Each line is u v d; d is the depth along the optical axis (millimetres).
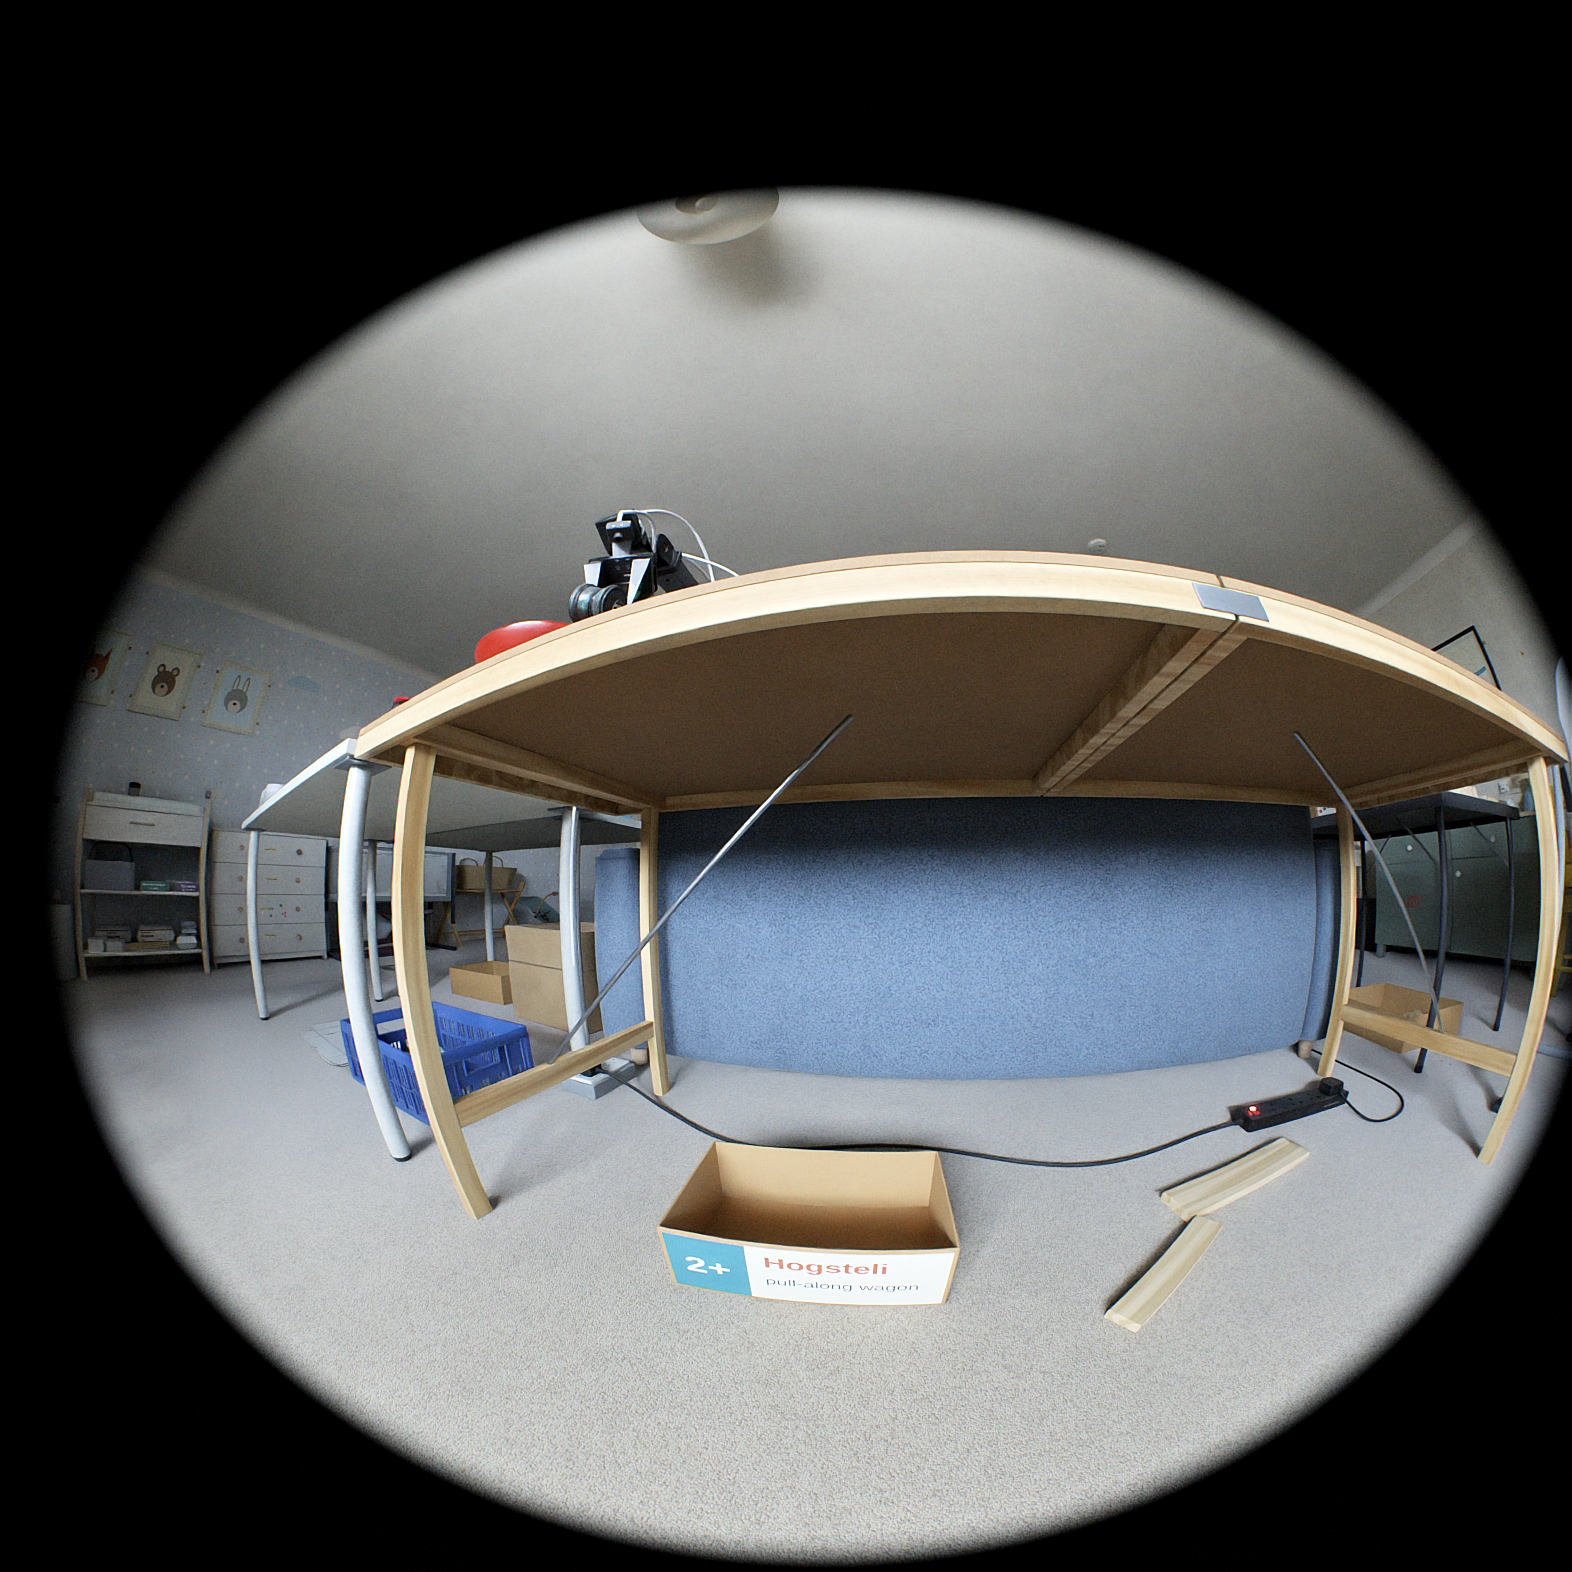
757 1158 516
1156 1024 721
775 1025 895
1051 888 785
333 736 1850
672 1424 120
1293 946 642
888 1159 499
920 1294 297
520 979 1300
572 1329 216
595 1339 211
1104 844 764
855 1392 177
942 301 362
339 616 1445
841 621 297
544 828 1224
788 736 569
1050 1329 224
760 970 904
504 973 1737
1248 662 255
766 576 244
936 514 1573
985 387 750
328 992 1130
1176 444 742
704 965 932
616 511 1440
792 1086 951
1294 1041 625
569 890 929
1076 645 300
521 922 3848
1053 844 787
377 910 2329
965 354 601
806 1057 879
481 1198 371
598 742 548
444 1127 362
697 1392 166
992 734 542
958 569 216
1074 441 931
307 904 1554
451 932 2927
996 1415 125
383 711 2230
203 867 818
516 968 1308
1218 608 175
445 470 822
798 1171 510
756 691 425
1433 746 234
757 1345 240
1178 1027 708
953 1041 815
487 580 1711
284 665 1301
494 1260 285
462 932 3040
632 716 469
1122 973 745
